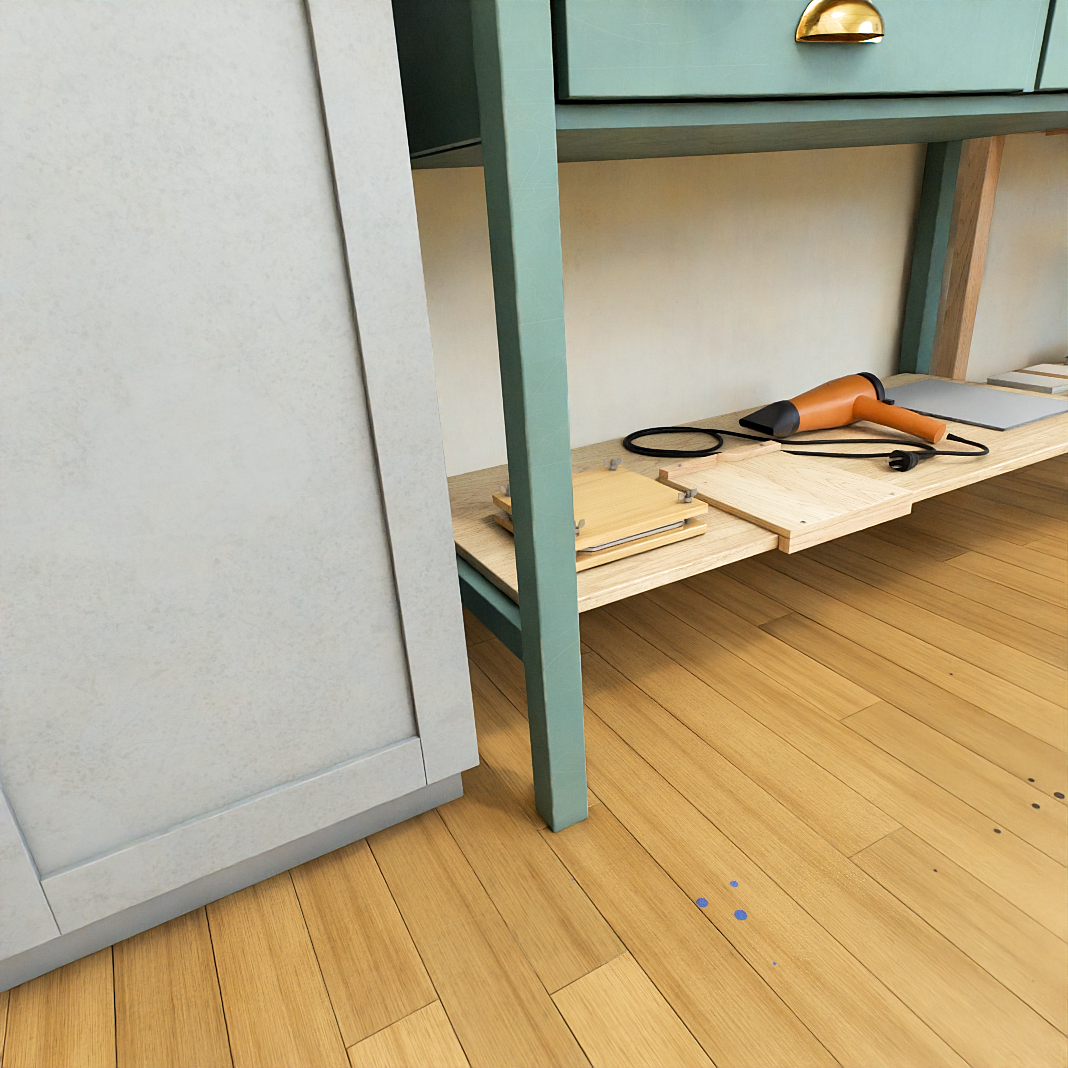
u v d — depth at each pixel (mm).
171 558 610
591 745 984
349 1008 682
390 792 774
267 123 548
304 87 552
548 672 771
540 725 809
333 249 594
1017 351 1941
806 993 668
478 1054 638
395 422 654
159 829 677
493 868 812
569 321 1313
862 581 1340
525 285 627
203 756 675
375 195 589
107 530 581
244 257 567
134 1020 687
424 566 711
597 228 1283
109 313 538
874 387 1343
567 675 784
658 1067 620
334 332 614
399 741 768
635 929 735
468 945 731
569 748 819
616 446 1344
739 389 1544
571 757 824
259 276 576
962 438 1208
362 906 780
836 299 1592
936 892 753
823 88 706
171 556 609
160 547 603
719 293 1445
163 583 613
